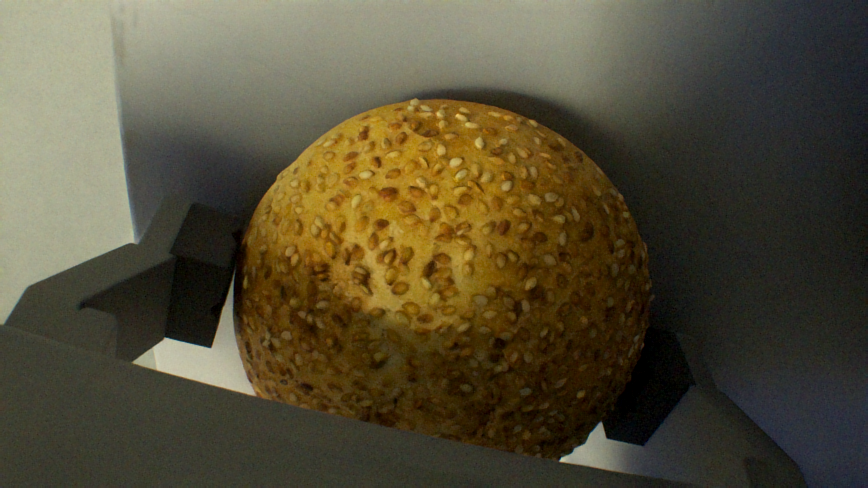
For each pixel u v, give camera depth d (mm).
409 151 100
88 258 1184
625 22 112
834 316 143
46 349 72
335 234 99
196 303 110
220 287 109
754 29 112
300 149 123
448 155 99
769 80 117
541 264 99
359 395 104
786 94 118
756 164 125
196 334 114
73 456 62
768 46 114
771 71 116
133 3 109
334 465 73
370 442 78
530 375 102
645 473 166
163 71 115
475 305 97
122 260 99
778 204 129
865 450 166
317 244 100
